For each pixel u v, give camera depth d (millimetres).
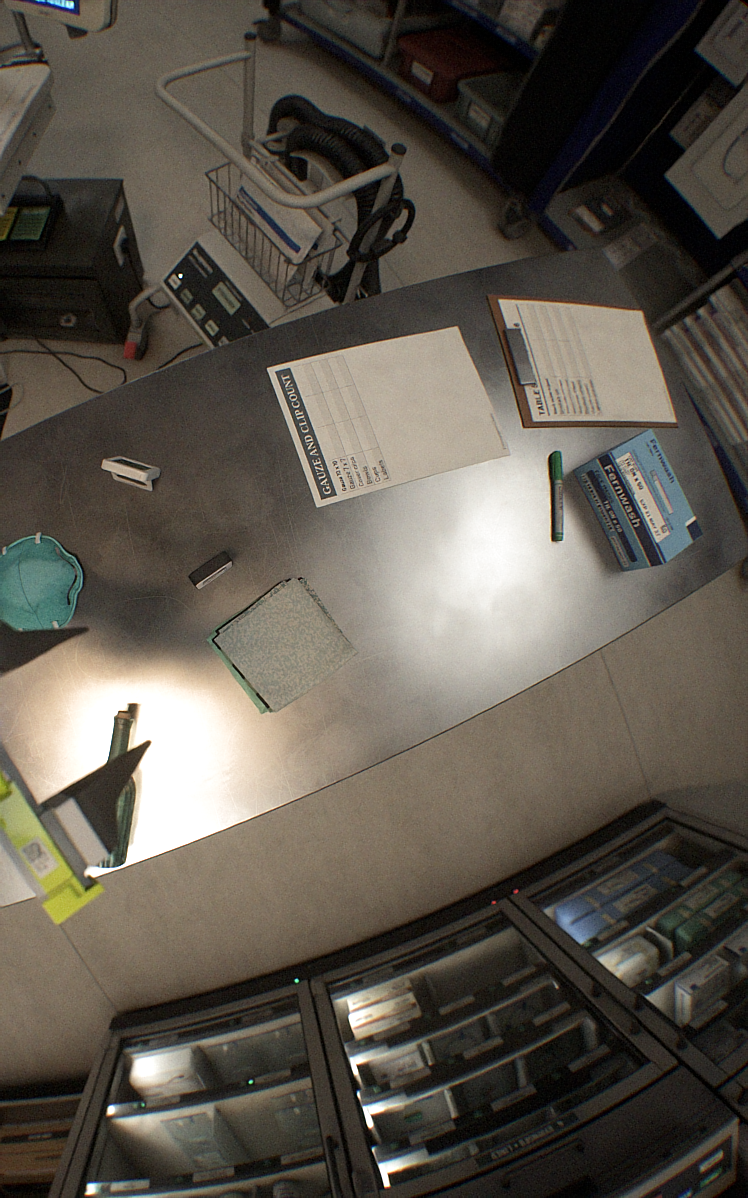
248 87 749
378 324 667
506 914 1278
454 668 650
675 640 1517
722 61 508
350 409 661
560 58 836
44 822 252
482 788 1500
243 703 648
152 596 653
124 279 1369
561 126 1040
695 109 805
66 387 1542
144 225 1566
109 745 646
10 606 613
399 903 1486
